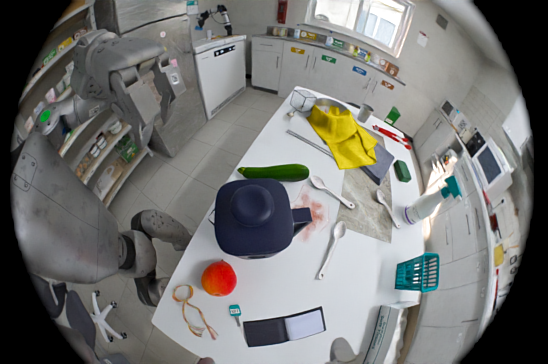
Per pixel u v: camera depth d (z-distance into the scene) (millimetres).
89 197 137
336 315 238
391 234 355
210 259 301
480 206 367
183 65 925
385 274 289
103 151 724
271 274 297
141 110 93
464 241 452
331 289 278
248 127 1658
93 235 121
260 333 210
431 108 1338
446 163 1028
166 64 120
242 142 1520
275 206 183
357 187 442
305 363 160
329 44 1256
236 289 270
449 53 540
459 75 620
